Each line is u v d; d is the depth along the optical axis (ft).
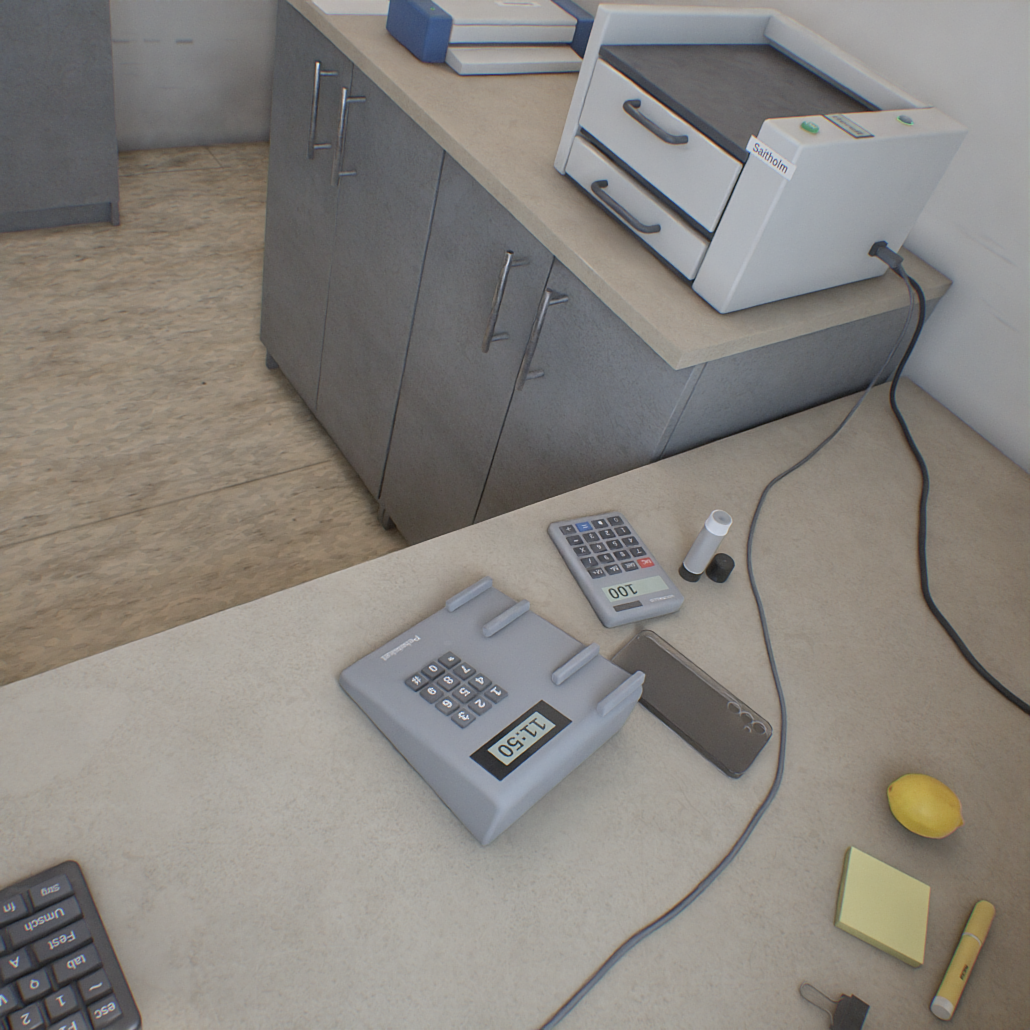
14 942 2.052
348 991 2.213
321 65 5.091
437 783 2.560
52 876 2.189
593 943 2.429
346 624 2.927
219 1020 2.107
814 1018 2.431
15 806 2.320
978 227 4.351
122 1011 2.018
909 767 3.076
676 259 3.833
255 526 6.273
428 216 4.866
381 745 2.669
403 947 2.310
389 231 5.221
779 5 4.841
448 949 2.332
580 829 2.639
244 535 6.198
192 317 7.628
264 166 9.557
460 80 4.756
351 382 6.147
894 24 4.394
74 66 7.067
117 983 2.056
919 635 3.521
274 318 6.867
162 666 2.679
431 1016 2.218
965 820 2.982
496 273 4.528
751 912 2.593
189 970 2.163
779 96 3.941
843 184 3.573
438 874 2.455
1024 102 4.038
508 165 4.231
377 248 5.380
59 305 7.339
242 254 8.405
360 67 4.748
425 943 2.329
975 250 4.392
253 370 7.361
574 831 2.630
